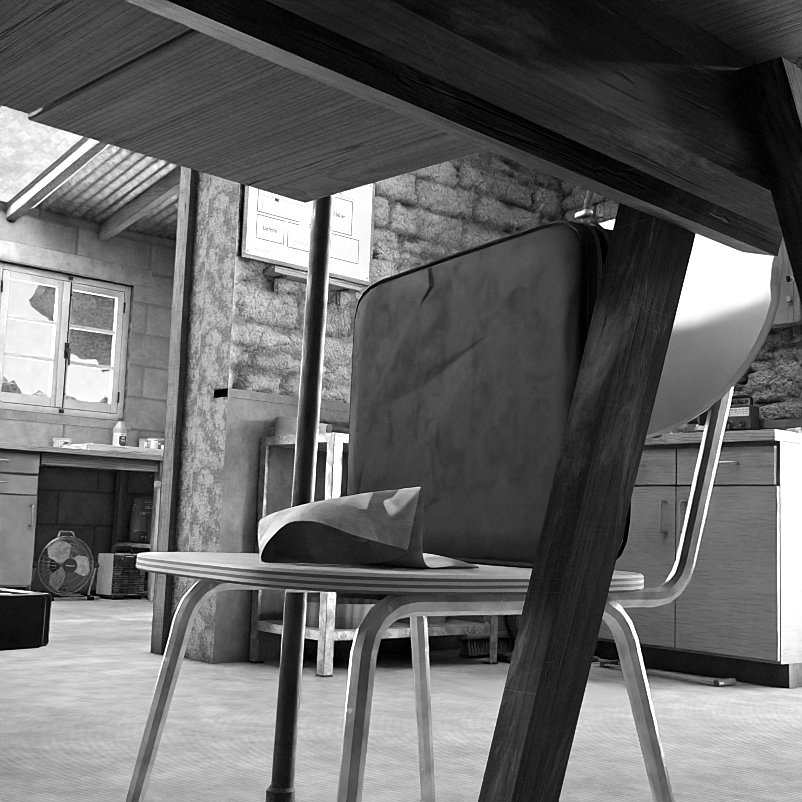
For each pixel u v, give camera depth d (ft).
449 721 9.194
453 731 8.737
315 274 5.498
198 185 13.592
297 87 2.069
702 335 3.267
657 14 1.661
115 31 1.863
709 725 9.531
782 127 1.758
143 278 24.105
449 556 3.316
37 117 2.282
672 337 3.378
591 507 1.976
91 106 2.208
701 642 12.775
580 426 1.973
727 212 1.942
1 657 12.290
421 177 14.975
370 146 2.372
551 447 2.922
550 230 3.012
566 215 16.677
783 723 9.823
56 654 12.704
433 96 1.426
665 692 11.437
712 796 6.930
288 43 1.262
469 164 15.575
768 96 1.781
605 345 1.953
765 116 1.781
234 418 12.672
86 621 16.797
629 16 1.588
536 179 16.586
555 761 2.066
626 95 1.503
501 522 3.087
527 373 3.038
